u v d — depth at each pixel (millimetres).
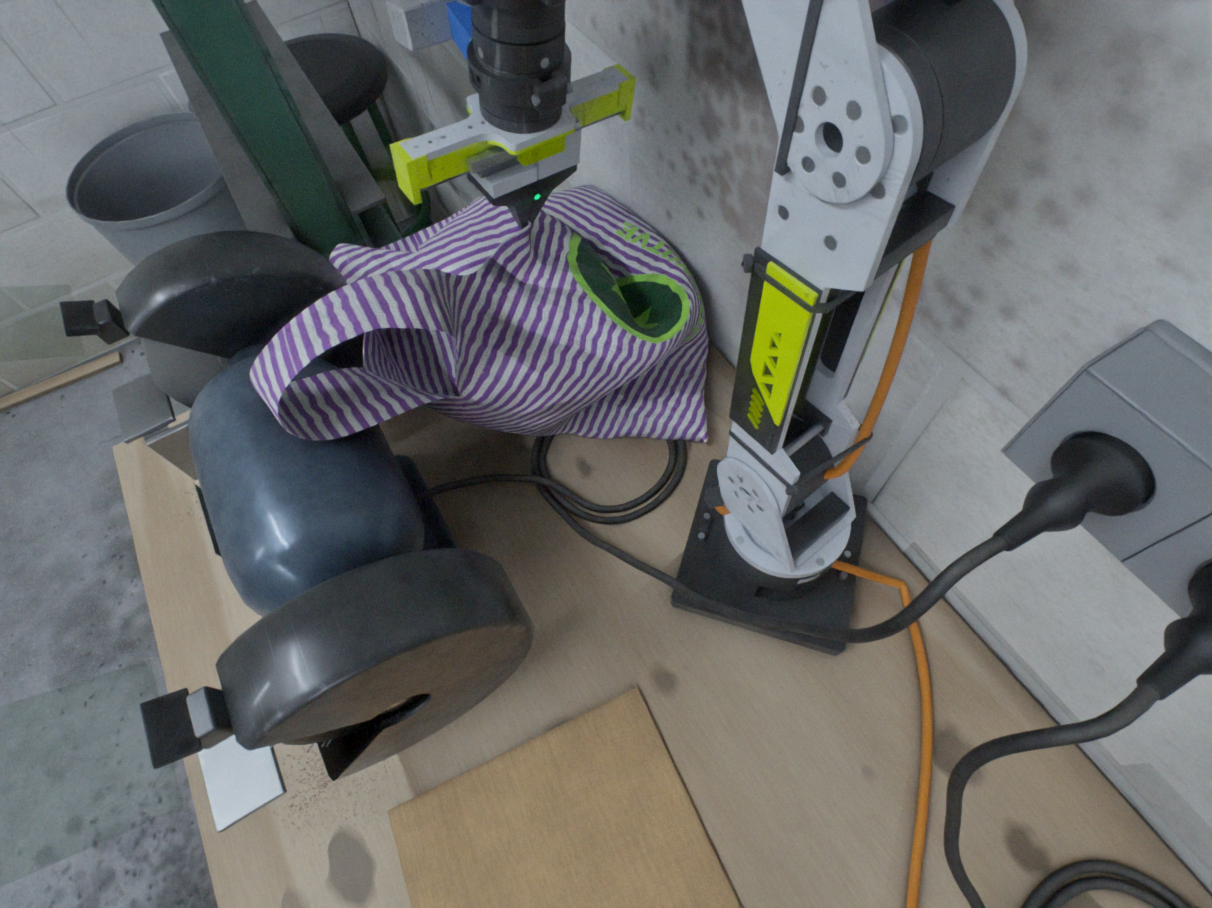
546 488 601
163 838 1193
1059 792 452
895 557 545
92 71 1343
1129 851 432
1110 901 420
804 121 216
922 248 291
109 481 1597
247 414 412
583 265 538
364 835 470
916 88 189
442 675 366
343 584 321
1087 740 235
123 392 520
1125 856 431
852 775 467
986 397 391
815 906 430
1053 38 264
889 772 466
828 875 438
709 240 587
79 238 1566
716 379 649
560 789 473
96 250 1606
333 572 380
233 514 386
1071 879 427
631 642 526
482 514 593
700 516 560
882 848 444
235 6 549
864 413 509
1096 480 264
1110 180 271
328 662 299
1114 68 250
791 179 243
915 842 439
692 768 477
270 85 607
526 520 587
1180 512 260
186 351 489
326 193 715
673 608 537
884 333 443
